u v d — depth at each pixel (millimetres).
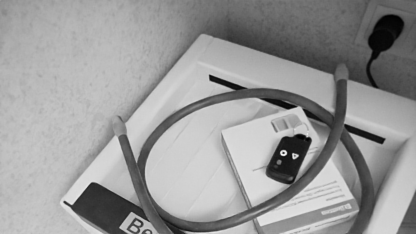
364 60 557
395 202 362
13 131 370
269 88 453
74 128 446
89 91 437
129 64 476
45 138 413
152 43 496
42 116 393
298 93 445
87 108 448
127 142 429
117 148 443
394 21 466
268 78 464
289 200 382
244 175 404
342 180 384
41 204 462
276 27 601
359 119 417
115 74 462
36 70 358
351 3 497
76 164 483
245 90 467
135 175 408
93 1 377
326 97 437
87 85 429
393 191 367
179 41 550
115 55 445
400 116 410
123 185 458
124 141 428
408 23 467
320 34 564
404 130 401
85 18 379
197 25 572
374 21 490
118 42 438
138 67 496
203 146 469
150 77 531
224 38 673
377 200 373
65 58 382
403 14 462
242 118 481
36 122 390
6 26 311
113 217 399
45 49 356
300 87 449
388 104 419
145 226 387
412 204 573
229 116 485
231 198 426
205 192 437
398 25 466
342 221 389
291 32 592
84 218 408
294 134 417
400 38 489
